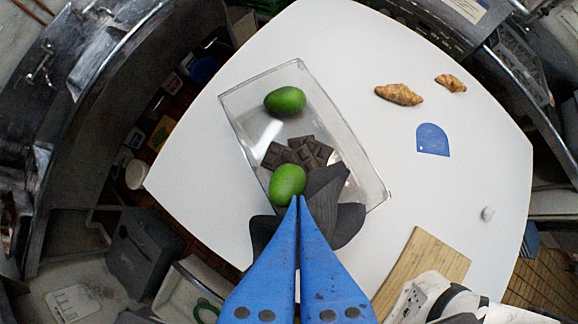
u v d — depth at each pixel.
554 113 0.445
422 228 0.414
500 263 0.358
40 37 0.295
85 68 0.602
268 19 1.312
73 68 0.527
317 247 0.080
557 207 0.514
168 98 1.447
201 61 1.294
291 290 0.056
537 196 0.730
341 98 0.495
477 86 0.518
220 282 1.035
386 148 0.463
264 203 0.439
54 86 0.377
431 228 0.412
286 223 0.106
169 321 0.817
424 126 0.474
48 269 0.394
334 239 0.322
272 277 0.060
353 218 0.327
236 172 0.456
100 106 0.528
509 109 1.022
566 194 0.467
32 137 0.441
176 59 0.807
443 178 0.441
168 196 0.444
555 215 0.519
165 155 0.469
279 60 0.526
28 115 0.387
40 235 0.337
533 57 0.488
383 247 0.409
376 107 0.488
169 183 0.451
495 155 0.451
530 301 0.805
